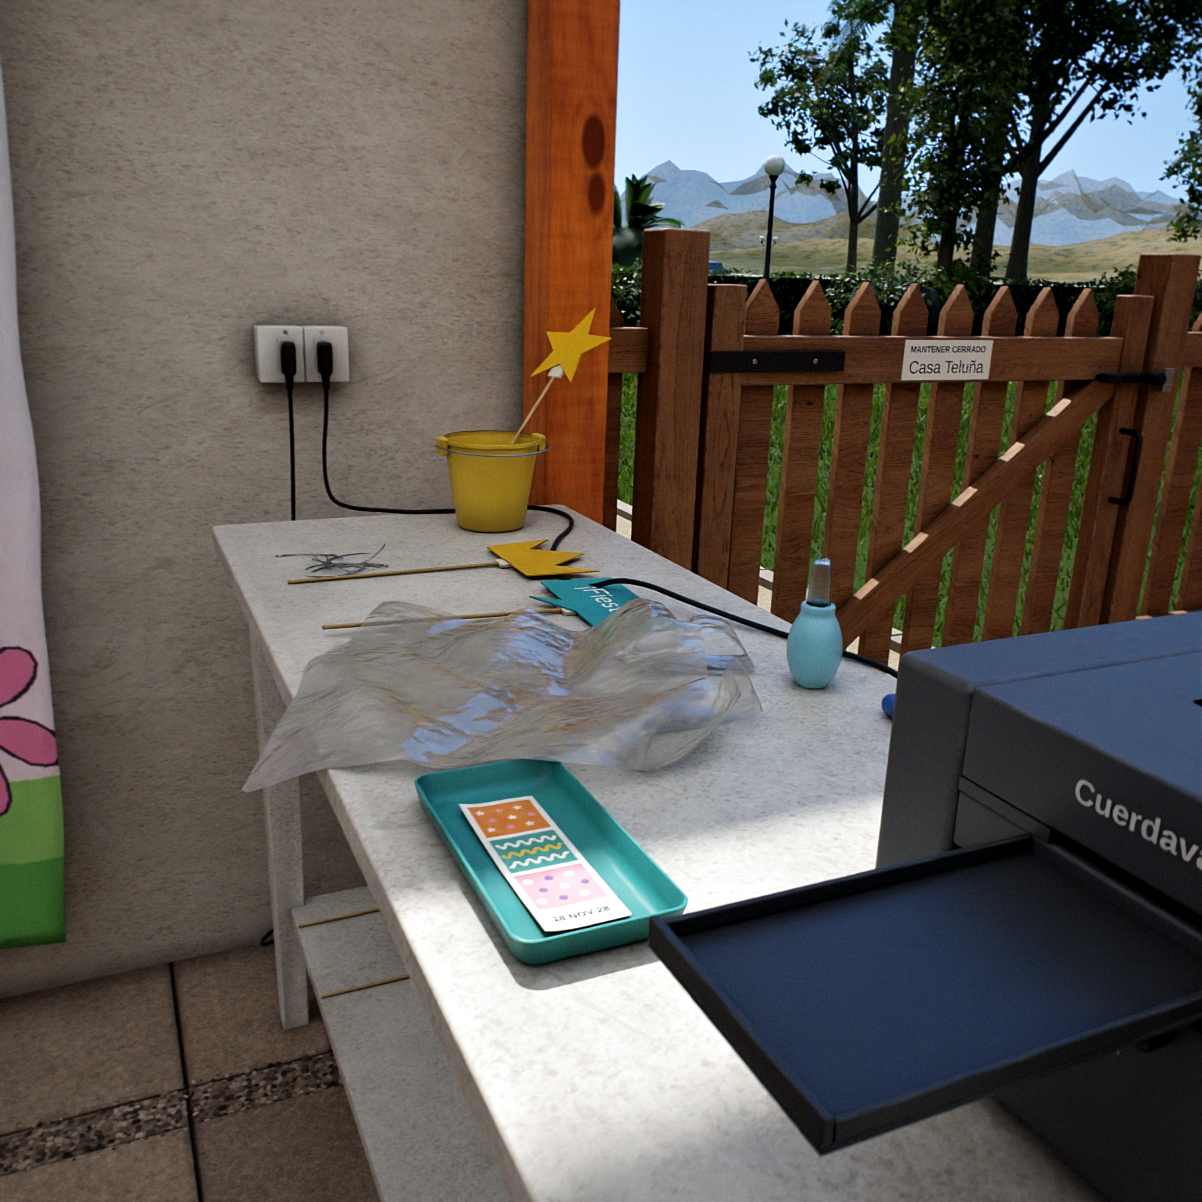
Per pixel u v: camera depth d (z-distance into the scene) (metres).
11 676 1.444
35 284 1.409
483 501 1.419
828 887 0.395
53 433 1.465
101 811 1.631
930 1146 0.445
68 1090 1.470
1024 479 2.164
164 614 1.590
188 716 1.645
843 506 1.999
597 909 0.594
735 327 1.765
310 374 1.540
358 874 1.837
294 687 0.901
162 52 1.396
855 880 0.399
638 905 0.604
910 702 0.495
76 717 1.579
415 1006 1.350
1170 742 0.408
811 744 0.823
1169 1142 0.379
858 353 1.882
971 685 0.463
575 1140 0.442
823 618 0.912
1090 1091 0.409
